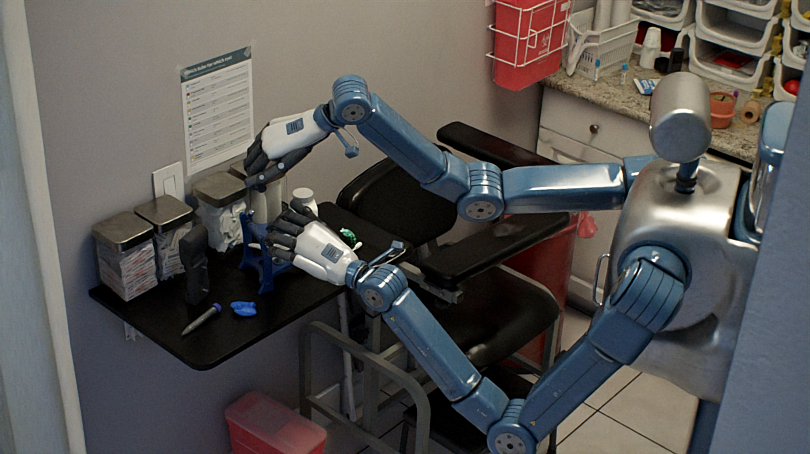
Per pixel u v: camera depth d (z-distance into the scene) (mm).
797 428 1187
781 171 1084
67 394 2266
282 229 2451
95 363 2712
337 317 3413
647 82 3674
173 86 2559
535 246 3551
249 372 3187
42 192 2054
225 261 2723
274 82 2805
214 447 3199
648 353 2327
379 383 3721
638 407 3708
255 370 3205
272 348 3225
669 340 2293
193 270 2508
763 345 1176
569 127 3769
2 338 2190
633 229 2221
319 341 3390
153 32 2456
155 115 2552
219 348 2436
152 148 2584
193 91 2610
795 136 1060
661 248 2196
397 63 3153
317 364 3429
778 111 2216
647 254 2181
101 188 2515
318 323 3148
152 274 2588
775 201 1101
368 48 3031
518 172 2582
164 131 2591
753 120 3469
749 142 3374
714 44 3900
